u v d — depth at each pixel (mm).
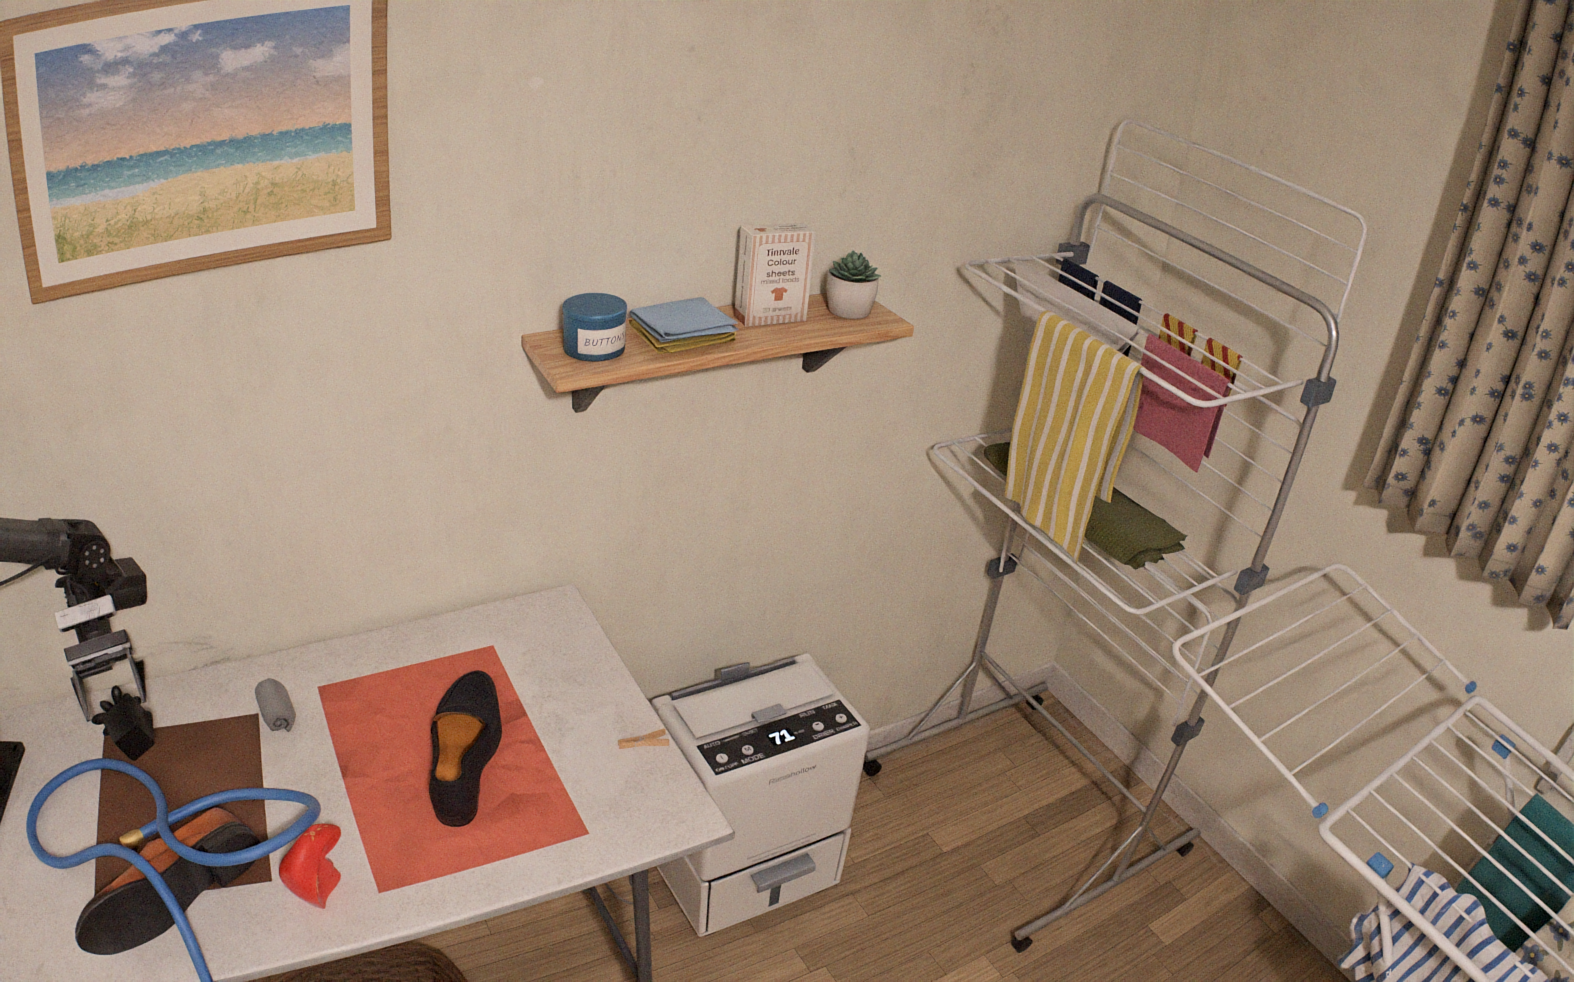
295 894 1130
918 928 2103
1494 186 1322
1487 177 1342
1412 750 1357
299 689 1490
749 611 2080
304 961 1092
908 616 2347
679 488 1837
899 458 2077
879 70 1611
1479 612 1630
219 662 1527
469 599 1726
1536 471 1353
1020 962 2032
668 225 1571
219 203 1187
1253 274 1585
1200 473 2219
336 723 1442
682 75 1454
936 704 2592
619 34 1375
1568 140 1193
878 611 2283
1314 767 2033
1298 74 1763
